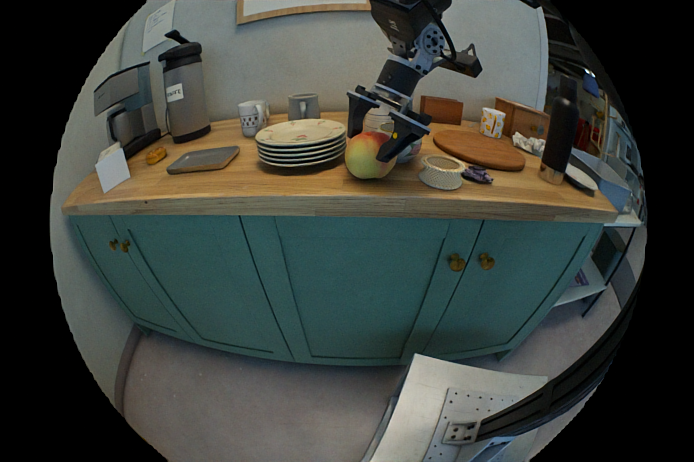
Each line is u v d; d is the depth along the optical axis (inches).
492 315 25.75
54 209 13.38
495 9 21.56
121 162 17.25
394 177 16.33
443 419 16.33
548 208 14.29
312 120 20.62
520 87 29.04
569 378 6.22
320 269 20.95
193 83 22.89
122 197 15.29
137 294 27.33
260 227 18.04
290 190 14.93
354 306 24.08
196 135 26.44
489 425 11.73
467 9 22.82
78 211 15.75
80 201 15.73
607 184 19.04
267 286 22.24
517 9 20.10
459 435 14.37
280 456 24.14
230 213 15.41
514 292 23.10
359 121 15.82
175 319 29.28
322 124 19.73
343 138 18.47
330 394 34.31
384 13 8.26
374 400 33.36
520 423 8.08
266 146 16.41
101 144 27.02
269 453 24.30
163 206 15.17
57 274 12.86
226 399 31.35
